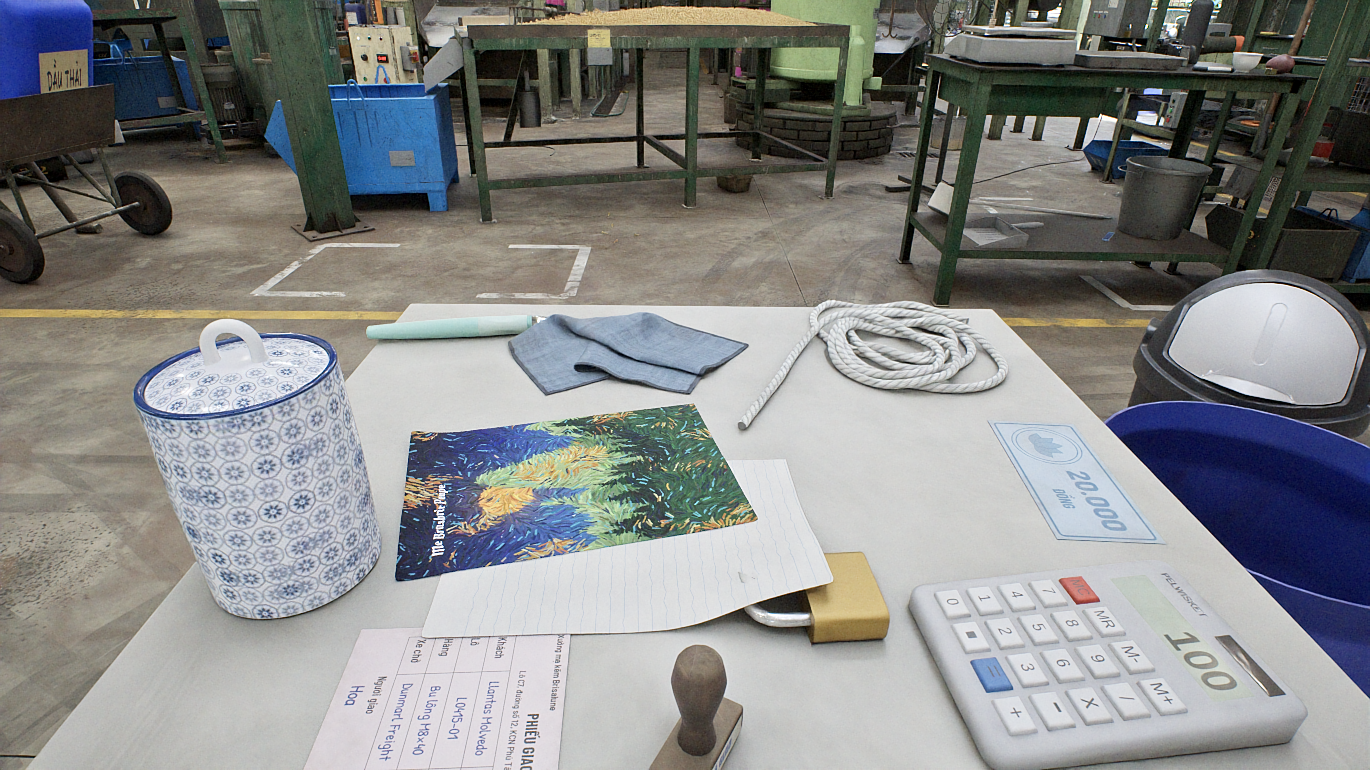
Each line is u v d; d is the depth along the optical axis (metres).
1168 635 0.340
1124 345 2.436
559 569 0.399
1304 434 0.803
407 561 0.402
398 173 3.652
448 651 0.348
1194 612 0.351
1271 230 2.554
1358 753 0.305
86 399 2.020
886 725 0.317
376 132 3.544
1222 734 0.299
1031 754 0.292
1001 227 2.813
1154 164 2.875
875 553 0.416
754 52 5.039
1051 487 0.473
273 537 0.341
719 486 0.467
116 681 0.329
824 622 0.349
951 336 0.649
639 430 0.527
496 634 0.357
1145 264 3.172
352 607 0.373
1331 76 2.306
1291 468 0.834
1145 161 2.874
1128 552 0.418
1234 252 2.624
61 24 2.668
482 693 0.328
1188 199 2.687
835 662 0.347
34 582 1.393
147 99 5.293
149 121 4.446
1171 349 1.170
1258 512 0.890
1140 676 0.321
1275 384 1.036
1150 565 0.381
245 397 0.320
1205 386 1.091
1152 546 0.423
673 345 0.649
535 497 0.454
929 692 0.332
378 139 3.560
